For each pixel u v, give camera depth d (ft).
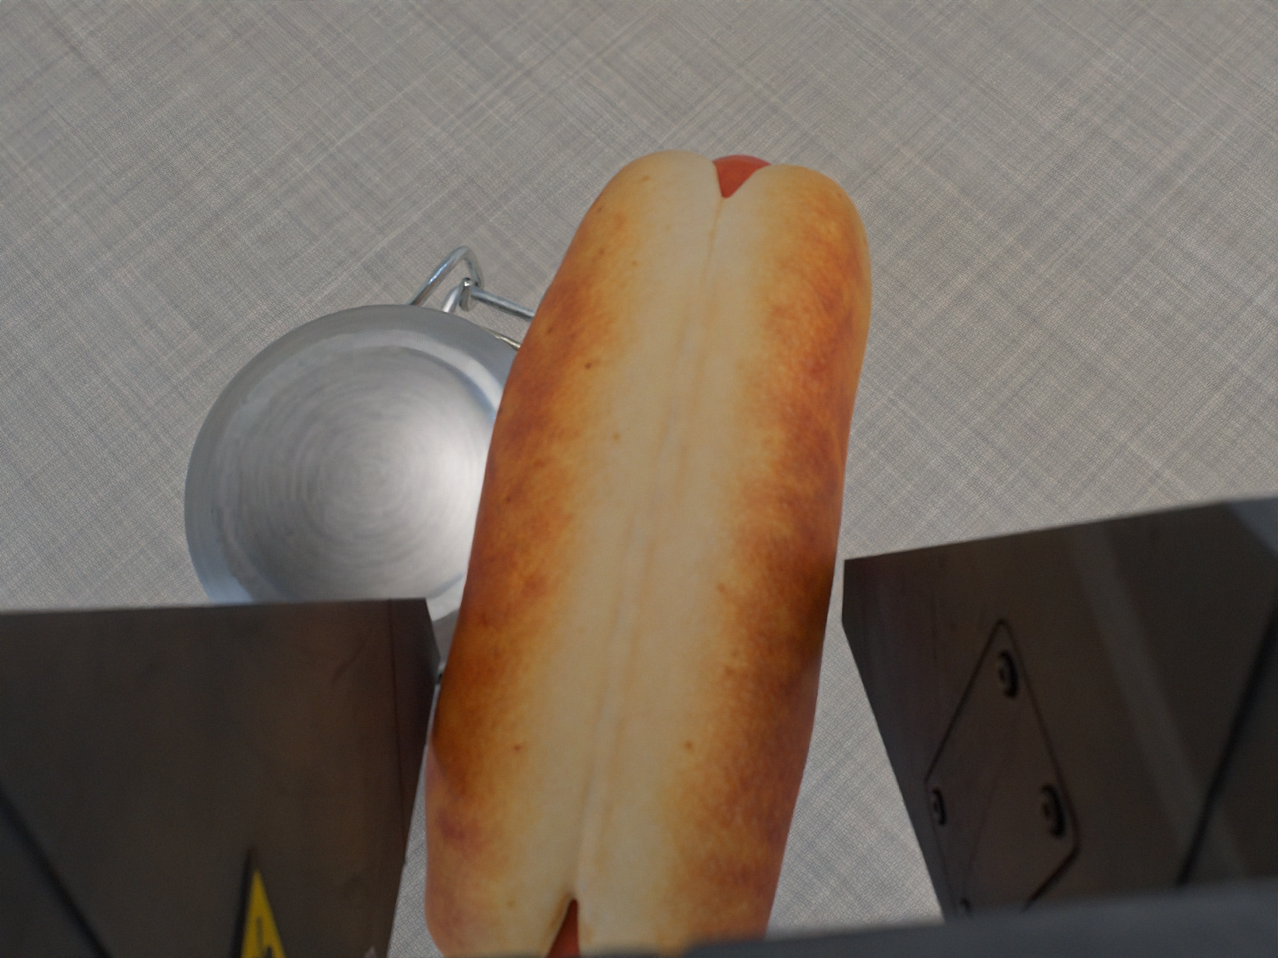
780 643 0.386
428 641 0.434
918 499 1.060
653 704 0.371
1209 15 1.213
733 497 0.387
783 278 0.420
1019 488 1.060
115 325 1.141
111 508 1.082
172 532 1.073
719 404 0.398
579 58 1.220
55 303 1.151
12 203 1.188
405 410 0.530
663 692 0.371
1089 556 0.196
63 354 1.133
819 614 0.408
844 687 1.010
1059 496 1.057
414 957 0.953
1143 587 0.176
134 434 1.104
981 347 1.104
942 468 1.069
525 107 1.203
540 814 0.371
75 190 1.190
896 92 1.195
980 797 0.277
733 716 0.372
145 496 1.085
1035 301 1.118
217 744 0.217
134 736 0.183
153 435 1.103
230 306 1.143
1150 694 0.176
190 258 1.161
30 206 1.186
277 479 0.521
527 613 0.383
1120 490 1.057
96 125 1.214
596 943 0.369
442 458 0.522
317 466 0.523
